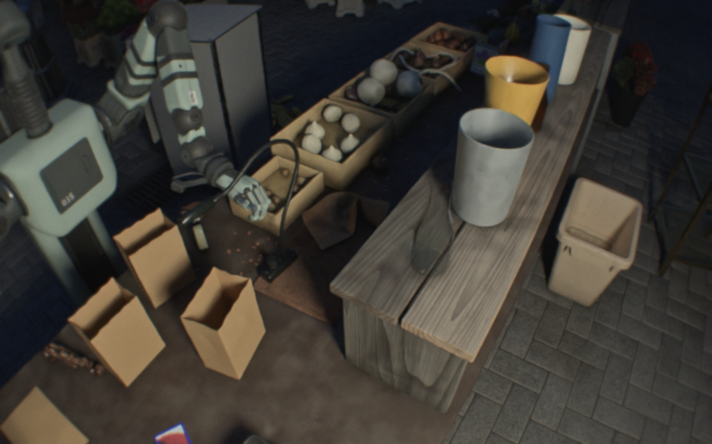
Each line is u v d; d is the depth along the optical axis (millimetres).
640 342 1681
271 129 2364
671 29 4646
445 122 1409
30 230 1044
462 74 1654
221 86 1810
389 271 677
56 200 887
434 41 1731
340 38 3811
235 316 742
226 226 1087
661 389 1515
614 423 1440
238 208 1086
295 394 787
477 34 1760
